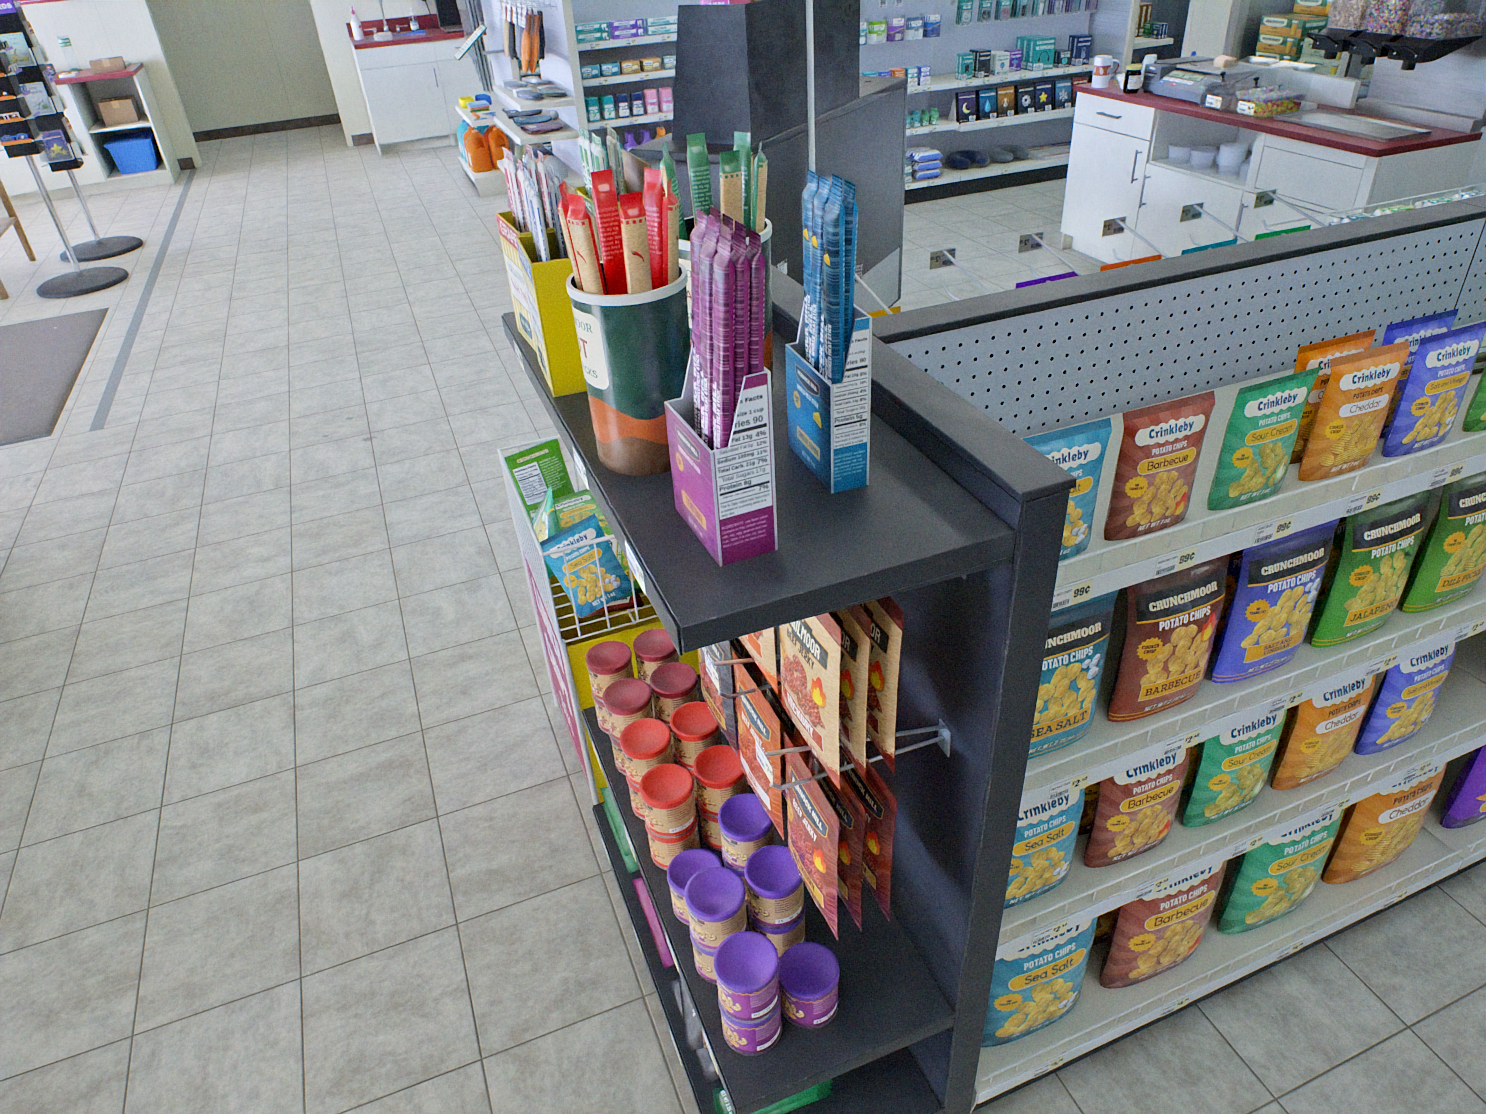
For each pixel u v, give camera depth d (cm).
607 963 195.7
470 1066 179.5
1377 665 140.9
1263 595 128.8
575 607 189.4
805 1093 155.8
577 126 539.4
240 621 298.7
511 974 194.7
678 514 98.2
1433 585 144.2
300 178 814.4
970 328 127.5
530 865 216.8
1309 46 736.9
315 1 847.7
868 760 116.0
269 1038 185.9
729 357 80.1
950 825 124.7
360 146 914.0
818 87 347.4
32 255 651.2
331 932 205.0
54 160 620.1
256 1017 189.6
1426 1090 165.9
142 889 216.6
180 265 622.4
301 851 223.3
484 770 241.5
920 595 115.8
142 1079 180.2
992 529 92.8
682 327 99.0
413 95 854.5
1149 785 138.9
